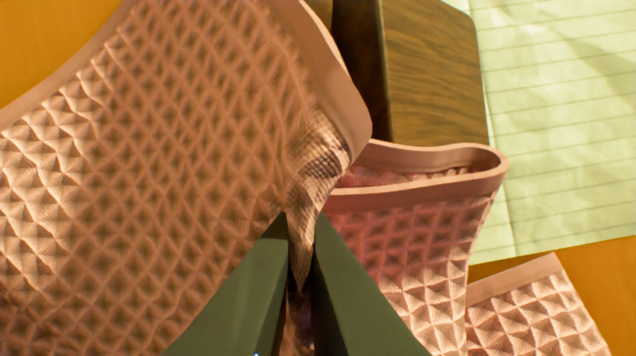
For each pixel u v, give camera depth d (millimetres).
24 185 153
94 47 161
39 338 161
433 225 131
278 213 97
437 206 126
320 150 81
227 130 114
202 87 127
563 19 188
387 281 140
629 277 183
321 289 80
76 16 172
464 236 138
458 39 158
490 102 183
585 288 181
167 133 139
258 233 109
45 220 150
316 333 87
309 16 92
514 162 182
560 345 160
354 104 80
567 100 186
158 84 144
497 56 185
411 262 140
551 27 188
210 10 129
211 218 120
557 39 188
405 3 136
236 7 121
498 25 186
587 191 184
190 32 134
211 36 127
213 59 124
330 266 80
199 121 126
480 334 161
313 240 88
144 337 142
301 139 83
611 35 190
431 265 142
